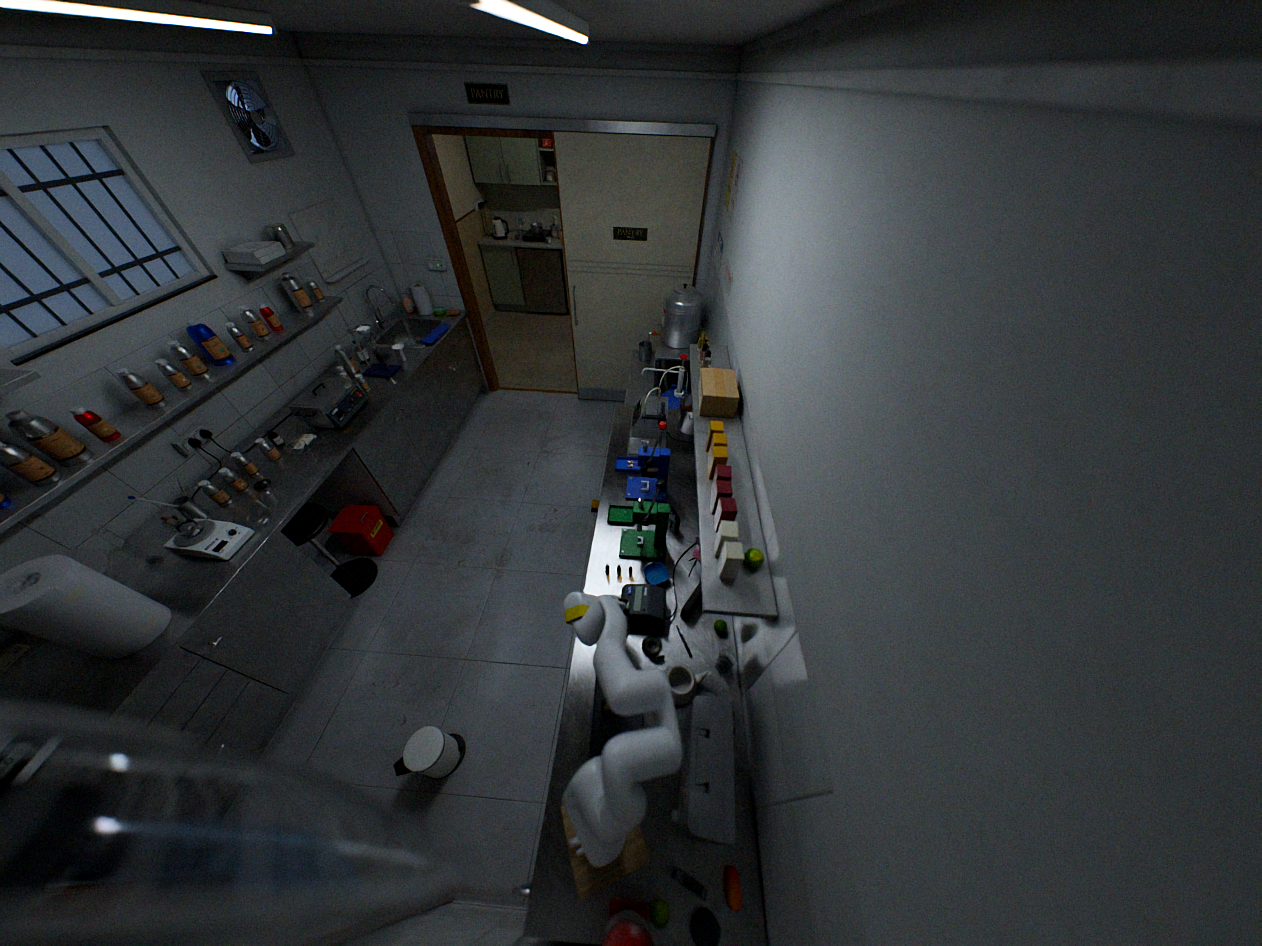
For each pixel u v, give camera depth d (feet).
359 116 8.495
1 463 4.269
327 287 8.878
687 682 4.521
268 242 7.007
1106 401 1.078
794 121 3.980
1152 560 0.958
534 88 7.973
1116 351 1.063
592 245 9.847
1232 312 0.853
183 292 6.184
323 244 8.649
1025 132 1.381
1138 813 0.951
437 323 10.957
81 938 0.288
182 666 4.916
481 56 7.695
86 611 4.123
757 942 3.189
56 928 0.281
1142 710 0.957
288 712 6.718
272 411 7.790
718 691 4.483
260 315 7.424
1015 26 1.452
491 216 16.895
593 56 7.584
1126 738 0.984
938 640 1.616
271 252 6.916
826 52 3.260
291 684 6.506
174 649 4.708
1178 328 0.940
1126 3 1.096
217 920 0.342
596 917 3.262
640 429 7.326
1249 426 0.818
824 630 2.600
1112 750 1.011
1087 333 1.137
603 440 11.923
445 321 10.809
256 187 7.191
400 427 8.881
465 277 10.927
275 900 0.384
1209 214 0.900
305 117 8.058
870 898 1.936
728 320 6.910
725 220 8.037
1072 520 1.143
